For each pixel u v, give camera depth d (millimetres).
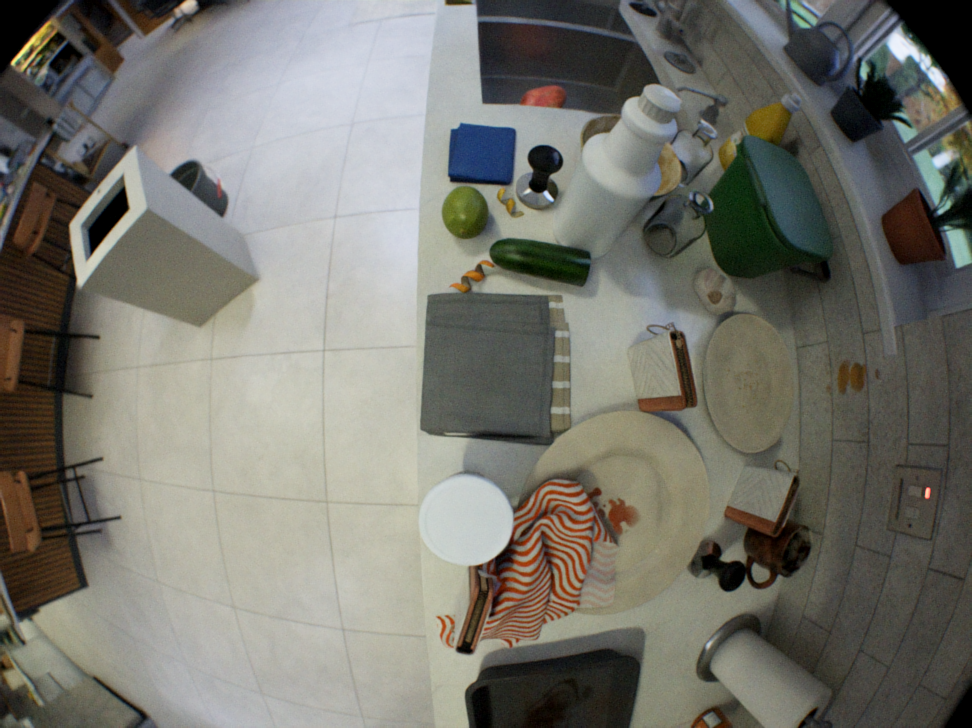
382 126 1385
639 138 221
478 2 544
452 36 453
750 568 388
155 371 1343
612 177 272
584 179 297
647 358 377
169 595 1300
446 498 317
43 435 1130
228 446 1331
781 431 409
